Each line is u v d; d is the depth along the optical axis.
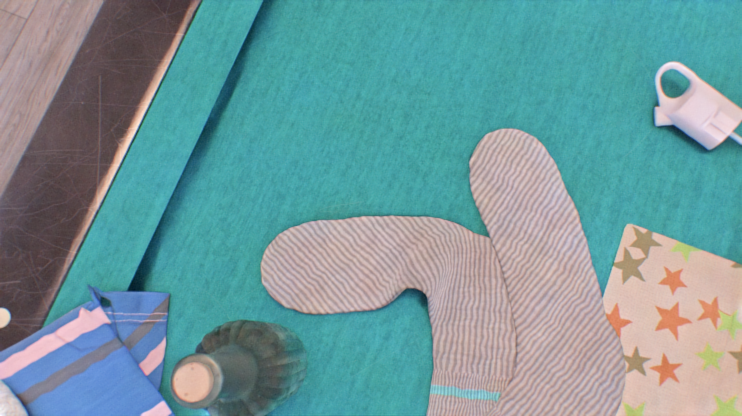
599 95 0.514
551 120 0.510
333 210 0.496
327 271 0.481
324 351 0.474
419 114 0.512
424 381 0.469
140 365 0.456
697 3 0.531
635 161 0.503
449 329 0.472
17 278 0.446
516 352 0.464
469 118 0.511
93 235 0.452
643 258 0.486
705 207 0.495
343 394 0.467
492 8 0.531
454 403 0.461
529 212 0.490
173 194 0.499
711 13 0.529
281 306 0.481
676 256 0.486
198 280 0.485
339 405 0.466
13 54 1.333
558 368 0.464
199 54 0.480
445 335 0.471
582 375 0.463
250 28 0.528
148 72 0.478
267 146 0.507
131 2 0.491
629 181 0.499
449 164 0.503
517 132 0.503
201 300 0.482
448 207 0.496
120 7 0.491
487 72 0.519
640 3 0.531
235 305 0.481
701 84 0.479
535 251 0.484
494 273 0.479
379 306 0.471
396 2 0.533
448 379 0.464
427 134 0.508
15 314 0.441
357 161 0.504
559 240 0.485
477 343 0.468
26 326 0.440
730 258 0.486
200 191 0.500
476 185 0.495
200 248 0.490
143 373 0.449
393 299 0.461
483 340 0.469
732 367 0.468
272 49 0.524
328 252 0.484
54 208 0.457
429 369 0.471
